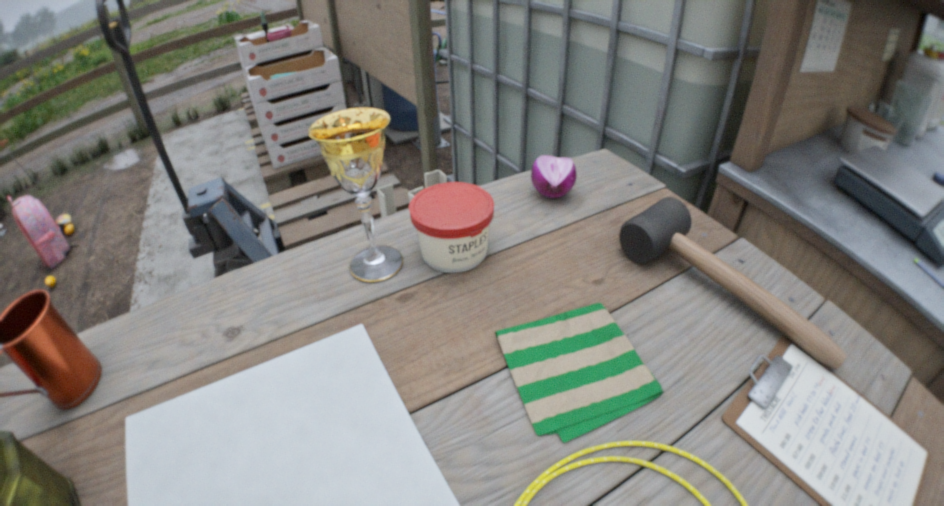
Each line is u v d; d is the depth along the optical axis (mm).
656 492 328
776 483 315
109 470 339
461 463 362
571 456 357
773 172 636
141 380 426
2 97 9033
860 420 340
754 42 638
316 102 2102
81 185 2677
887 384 369
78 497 311
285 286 539
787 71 519
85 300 1693
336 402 410
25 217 1679
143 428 379
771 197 580
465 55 1279
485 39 1149
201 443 371
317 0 2672
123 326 490
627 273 534
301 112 2093
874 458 306
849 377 386
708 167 751
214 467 353
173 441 370
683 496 322
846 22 586
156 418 389
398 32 1635
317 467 358
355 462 363
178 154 2843
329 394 417
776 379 388
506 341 451
